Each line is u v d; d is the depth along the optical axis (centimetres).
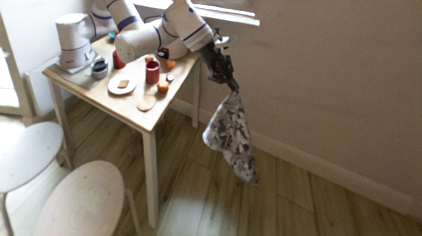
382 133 96.1
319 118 109.0
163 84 88.5
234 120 58.0
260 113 126.4
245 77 124.6
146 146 77.8
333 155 110.8
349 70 95.7
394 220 97.7
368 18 86.7
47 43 144.4
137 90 91.3
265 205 103.2
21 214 99.3
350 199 105.8
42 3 137.3
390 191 100.6
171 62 105.9
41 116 138.6
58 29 100.0
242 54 121.3
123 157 126.6
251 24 105.4
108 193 74.5
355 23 89.5
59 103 113.0
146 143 77.2
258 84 121.5
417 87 85.0
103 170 82.2
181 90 155.7
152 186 84.1
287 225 95.8
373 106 94.9
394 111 91.3
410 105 87.9
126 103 83.7
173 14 56.6
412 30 80.9
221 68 55.3
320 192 108.8
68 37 100.6
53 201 72.1
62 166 121.2
